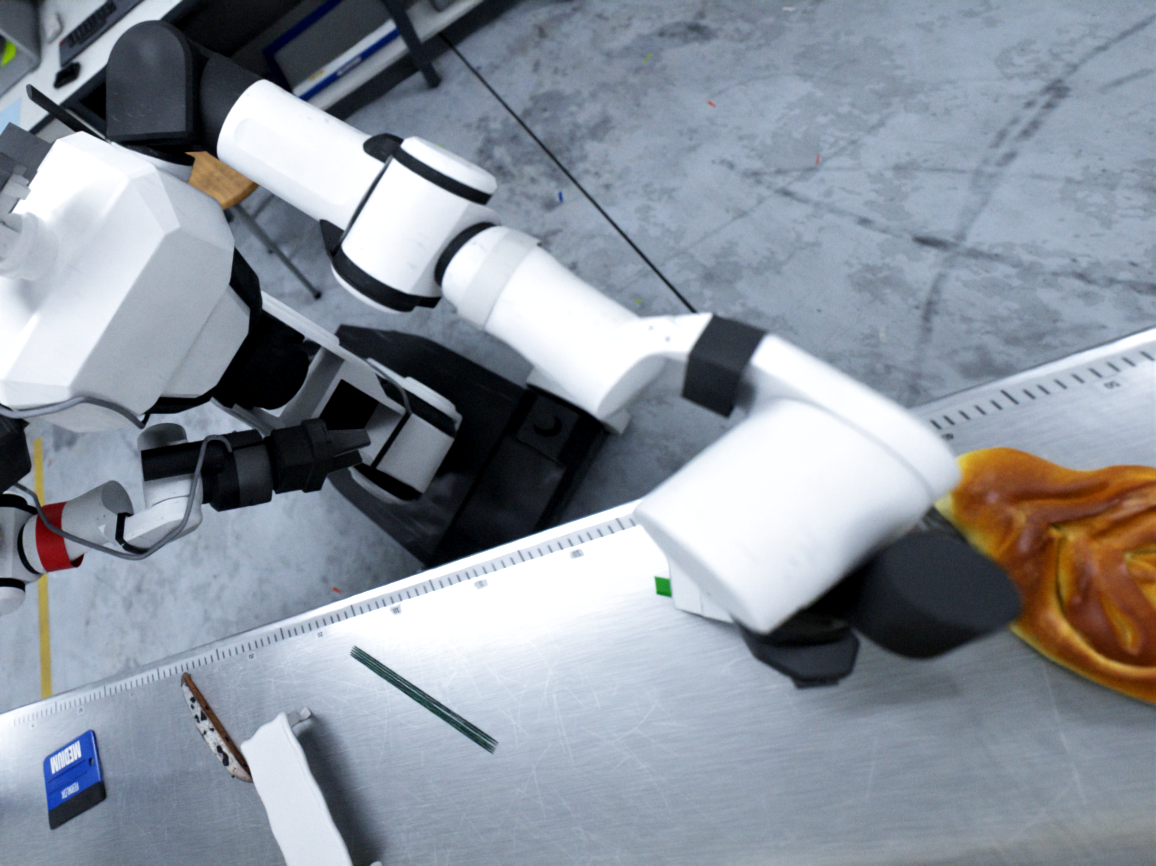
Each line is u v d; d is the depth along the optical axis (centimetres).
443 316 163.5
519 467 121.7
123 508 73.4
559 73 173.8
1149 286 96.3
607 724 51.0
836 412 27.7
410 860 54.8
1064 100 110.8
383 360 151.2
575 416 118.0
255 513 171.8
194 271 55.0
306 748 63.5
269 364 76.4
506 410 129.6
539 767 52.3
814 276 121.2
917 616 23.8
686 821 46.2
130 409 56.0
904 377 107.9
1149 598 36.2
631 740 49.7
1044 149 109.7
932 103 121.7
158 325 54.4
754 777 45.2
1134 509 38.1
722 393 32.9
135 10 161.5
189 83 52.3
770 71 141.6
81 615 192.6
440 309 164.9
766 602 26.1
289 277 200.8
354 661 64.3
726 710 47.4
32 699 190.1
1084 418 43.2
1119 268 98.8
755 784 45.0
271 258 209.1
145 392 56.6
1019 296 104.0
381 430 91.2
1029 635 39.5
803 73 137.4
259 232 165.5
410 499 99.6
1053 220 105.4
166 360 56.9
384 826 56.9
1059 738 38.6
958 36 123.8
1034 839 37.6
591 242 149.1
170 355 57.0
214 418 194.5
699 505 28.4
